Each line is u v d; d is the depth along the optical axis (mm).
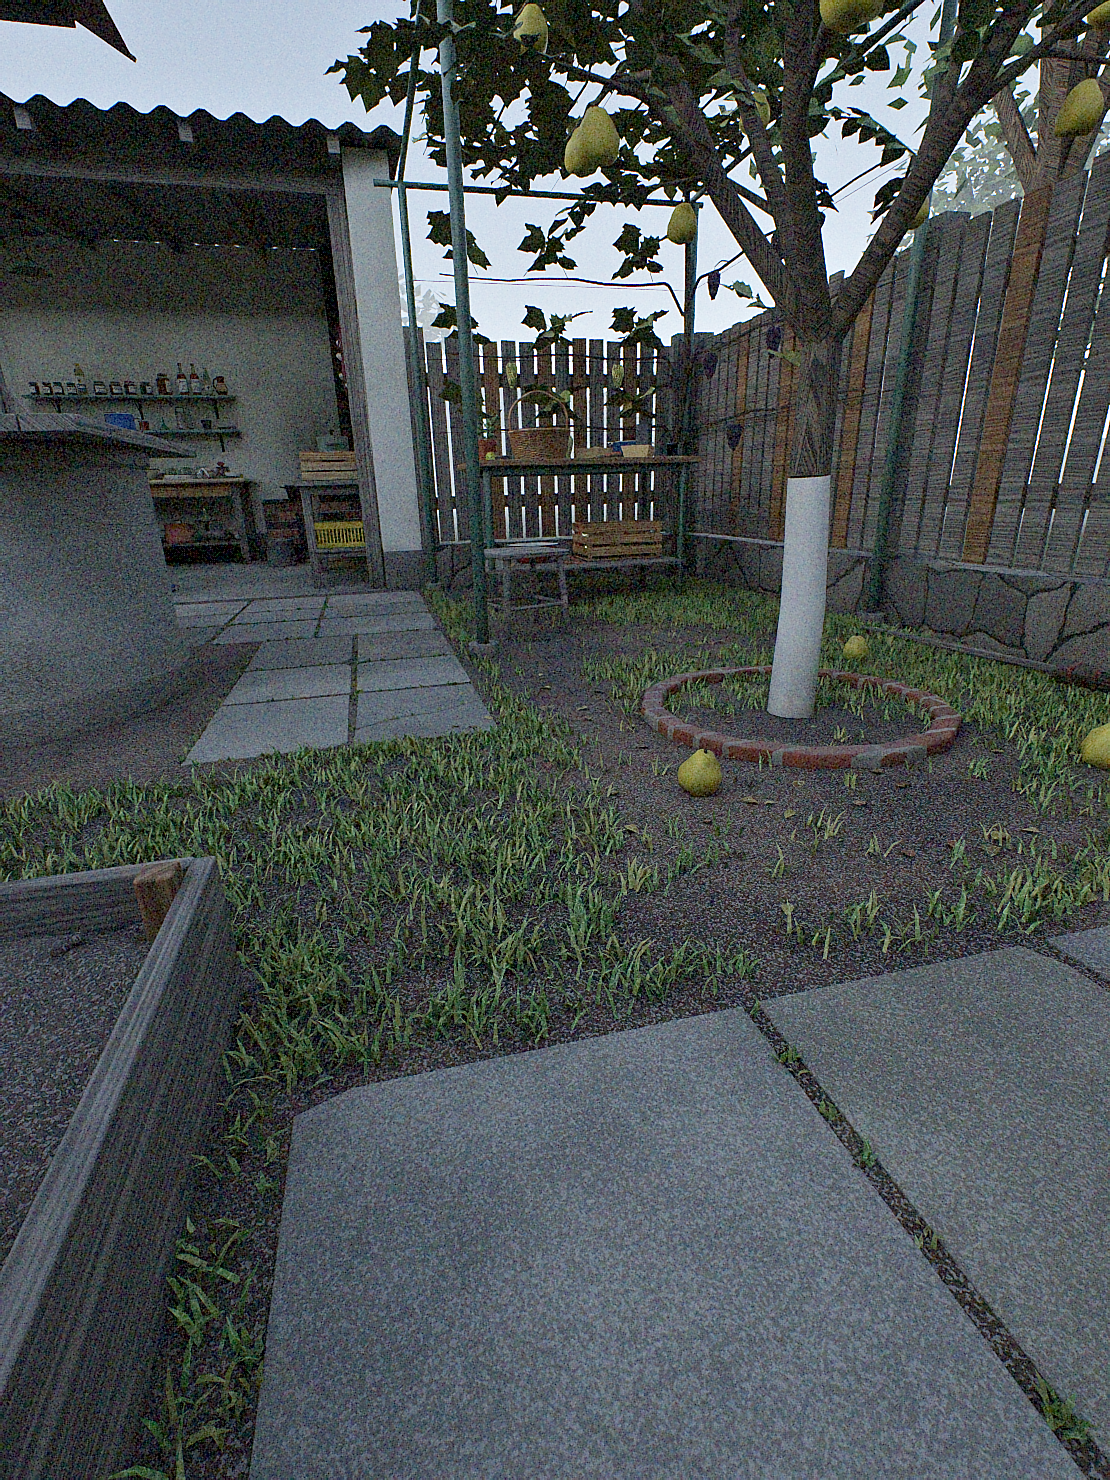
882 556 2985
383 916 1058
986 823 1288
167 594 2272
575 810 1388
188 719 2031
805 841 1242
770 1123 695
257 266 6560
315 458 4535
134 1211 509
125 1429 459
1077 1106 704
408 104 3052
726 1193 627
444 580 4641
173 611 2325
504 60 1363
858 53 1802
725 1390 491
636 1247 585
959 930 984
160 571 2224
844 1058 771
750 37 1286
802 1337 520
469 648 2679
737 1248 582
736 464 4149
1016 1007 838
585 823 1308
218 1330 538
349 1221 613
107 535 1957
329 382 7013
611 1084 745
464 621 3364
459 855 1197
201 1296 542
